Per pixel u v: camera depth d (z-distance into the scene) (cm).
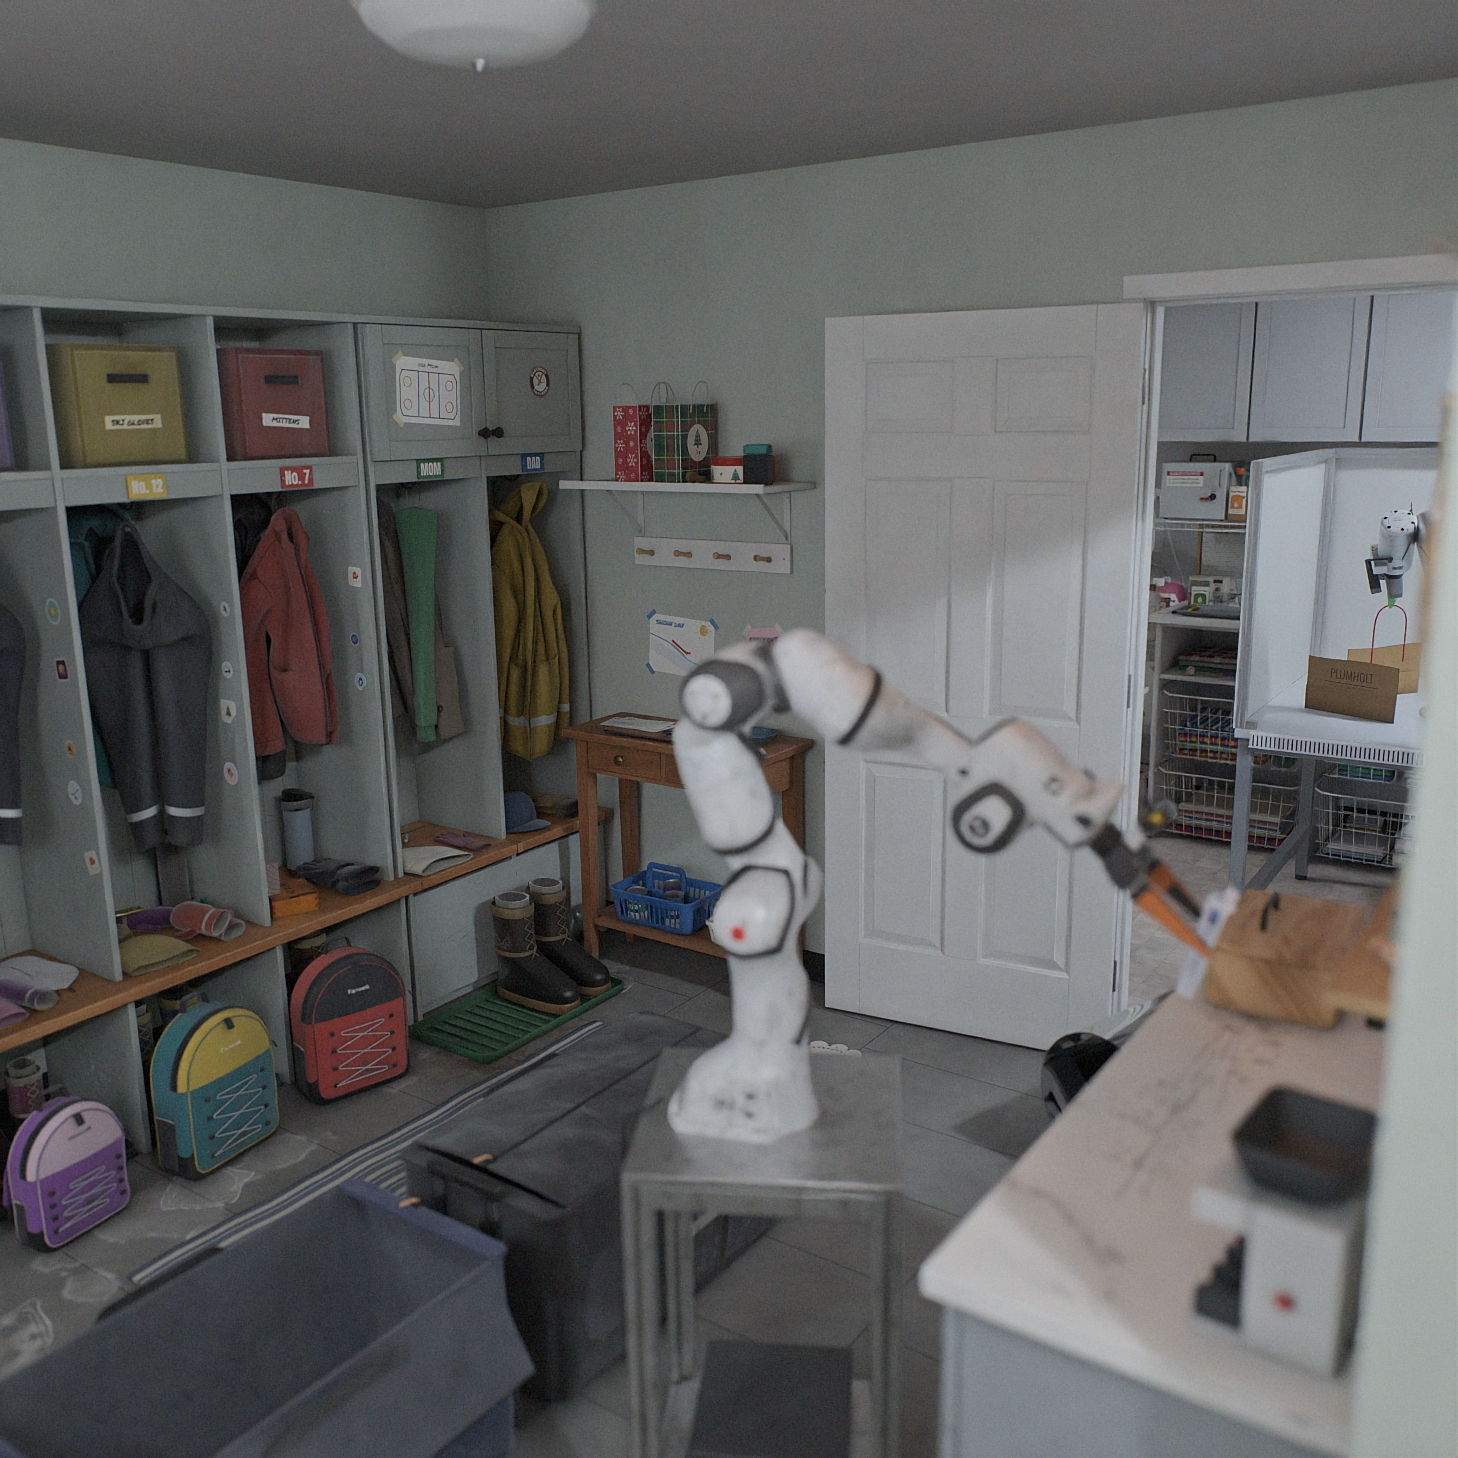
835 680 180.7
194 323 335.1
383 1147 339.4
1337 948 199.0
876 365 367.1
